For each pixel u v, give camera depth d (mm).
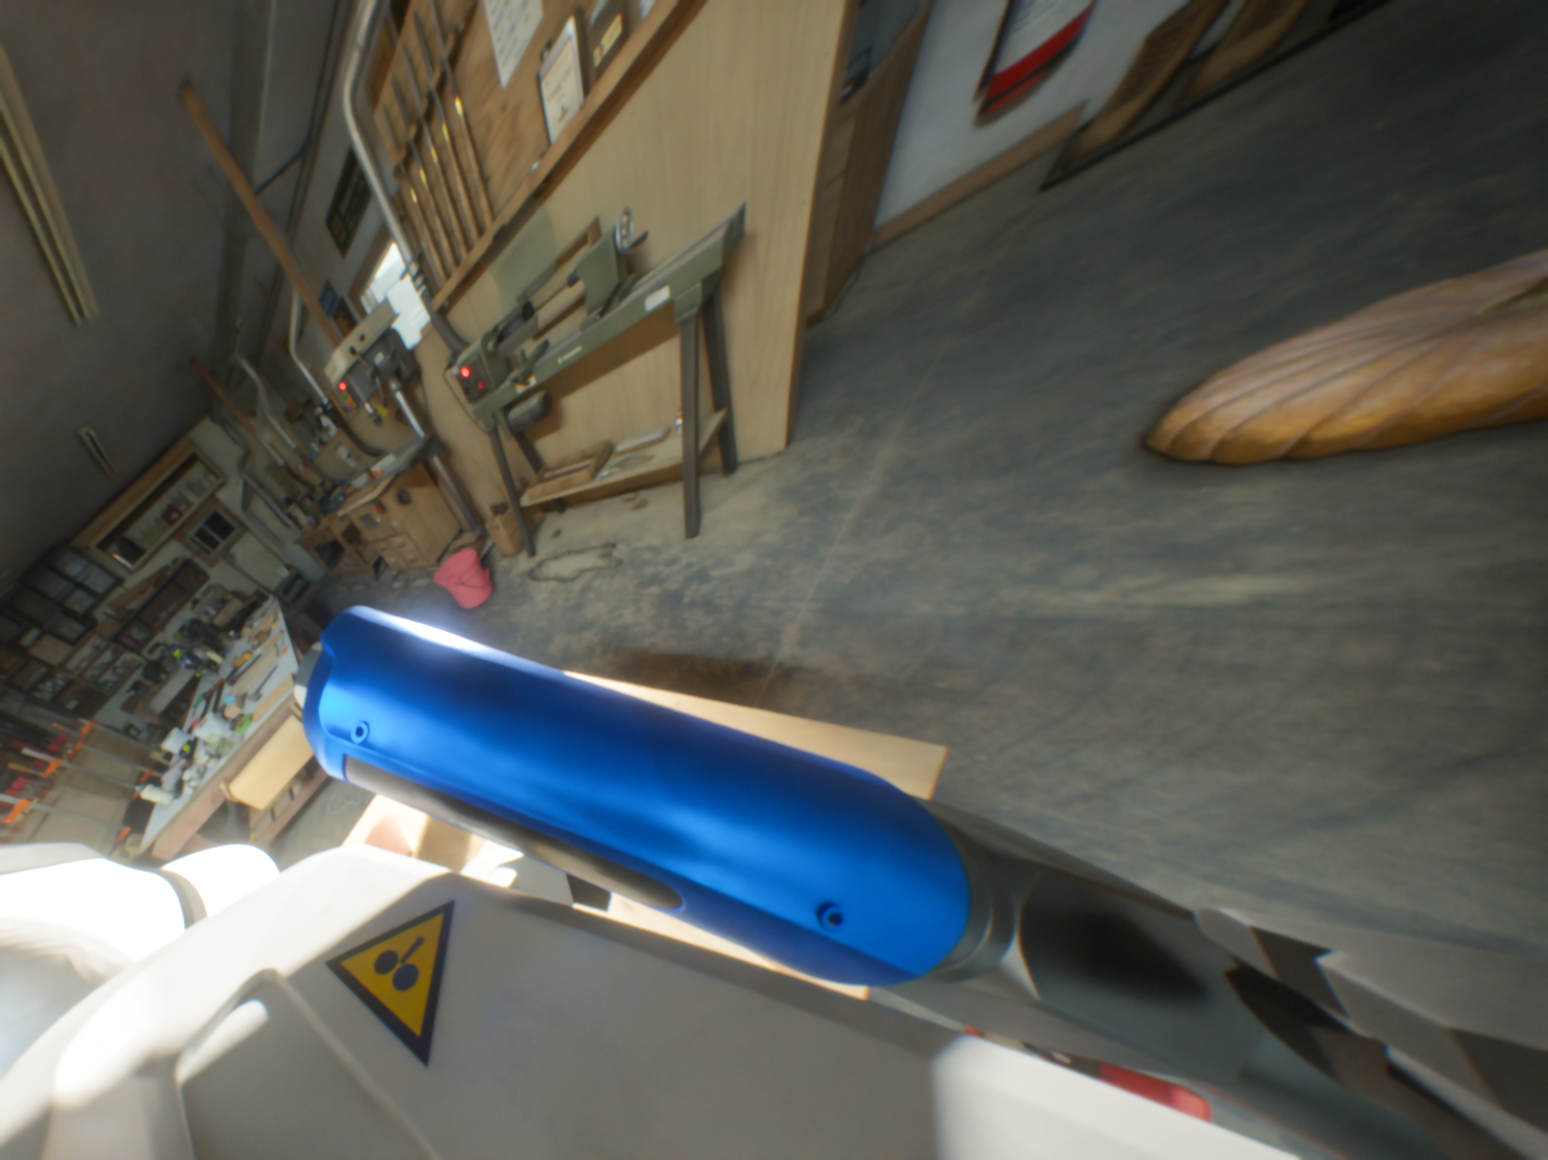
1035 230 1432
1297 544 733
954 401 1219
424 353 2074
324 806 2088
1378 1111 52
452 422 2343
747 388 1424
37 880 129
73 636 4642
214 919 71
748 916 55
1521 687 594
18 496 3056
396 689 64
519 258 1505
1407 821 571
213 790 1570
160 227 2233
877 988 676
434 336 1962
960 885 51
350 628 70
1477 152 948
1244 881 586
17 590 4265
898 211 1837
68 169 1657
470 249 1576
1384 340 730
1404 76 1106
